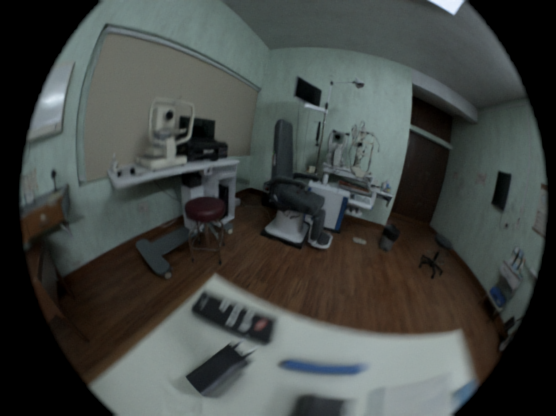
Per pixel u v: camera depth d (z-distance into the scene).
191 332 0.163
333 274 1.345
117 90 0.509
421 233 2.494
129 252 0.941
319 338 0.197
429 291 1.004
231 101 1.990
